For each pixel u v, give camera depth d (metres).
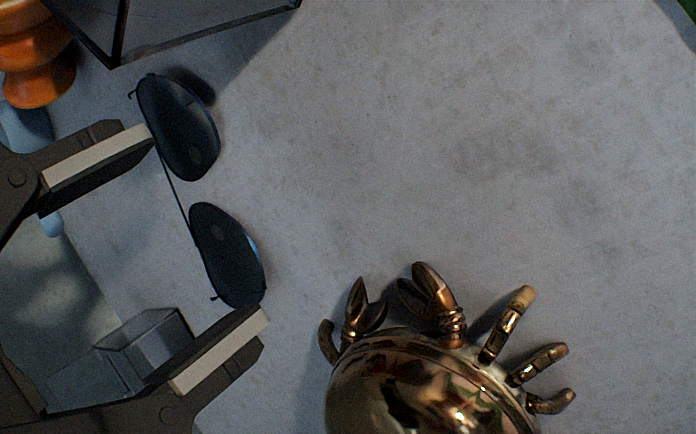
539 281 0.176
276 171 0.226
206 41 0.217
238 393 0.341
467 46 0.156
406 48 0.168
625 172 0.143
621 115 0.137
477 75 0.158
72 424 0.107
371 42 0.174
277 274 0.257
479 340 0.203
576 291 0.169
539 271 0.175
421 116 0.176
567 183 0.156
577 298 0.170
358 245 0.218
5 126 0.309
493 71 0.155
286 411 0.314
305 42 0.189
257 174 0.234
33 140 0.327
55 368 0.406
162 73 0.243
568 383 0.186
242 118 0.224
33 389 0.110
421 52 0.166
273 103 0.211
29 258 0.424
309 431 0.310
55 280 0.433
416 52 0.167
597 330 0.170
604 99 0.138
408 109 0.178
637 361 0.165
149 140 0.153
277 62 0.201
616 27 0.128
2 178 0.120
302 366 0.280
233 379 0.149
